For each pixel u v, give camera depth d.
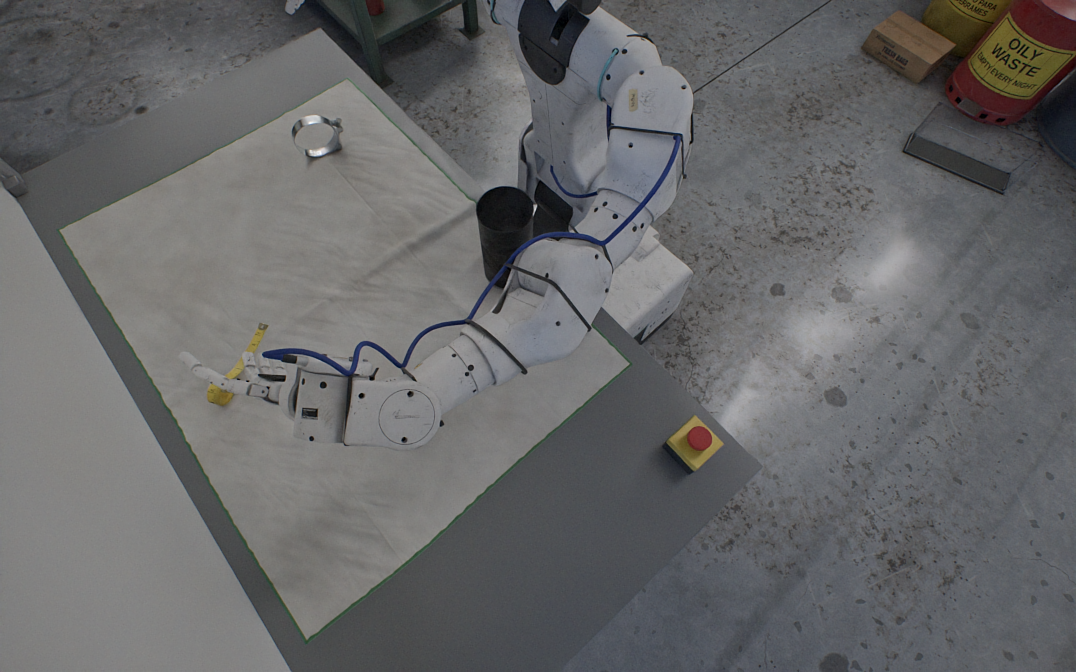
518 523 0.930
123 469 0.803
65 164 1.234
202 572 0.802
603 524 0.932
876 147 2.288
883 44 2.454
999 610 1.568
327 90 1.341
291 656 0.844
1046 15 1.983
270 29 2.528
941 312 1.968
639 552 0.914
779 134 2.310
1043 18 1.994
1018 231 2.122
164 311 1.085
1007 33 2.116
